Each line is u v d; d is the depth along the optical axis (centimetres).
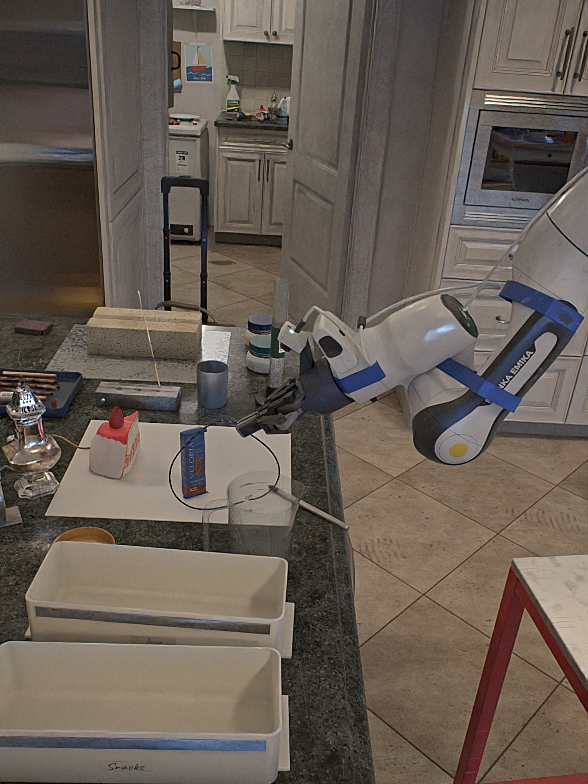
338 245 350.3
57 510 103.8
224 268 501.3
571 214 79.9
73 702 75.1
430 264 288.7
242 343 161.8
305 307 402.3
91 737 64.3
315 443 125.3
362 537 246.7
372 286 344.5
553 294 81.3
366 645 203.7
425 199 305.1
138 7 286.9
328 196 356.0
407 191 323.9
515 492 277.4
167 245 289.5
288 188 408.9
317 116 359.4
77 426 125.1
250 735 64.9
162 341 149.7
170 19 340.3
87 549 87.0
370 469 285.1
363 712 78.6
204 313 303.9
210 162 579.4
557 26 238.0
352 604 93.5
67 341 155.9
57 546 86.6
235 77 538.7
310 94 365.1
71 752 65.2
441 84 286.1
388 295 346.7
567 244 80.3
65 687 75.6
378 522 254.8
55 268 264.5
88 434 122.8
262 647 74.0
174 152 511.8
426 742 177.1
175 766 66.5
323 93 349.5
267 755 66.2
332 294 363.6
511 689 193.3
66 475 111.7
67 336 158.2
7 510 102.9
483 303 283.0
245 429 101.6
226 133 515.4
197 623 77.9
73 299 270.1
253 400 138.0
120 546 86.6
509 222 268.3
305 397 96.5
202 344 159.2
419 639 207.0
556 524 260.7
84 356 149.7
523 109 249.6
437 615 216.0
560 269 81.1
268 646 79.2
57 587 88.5
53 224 257.0
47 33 228.8
